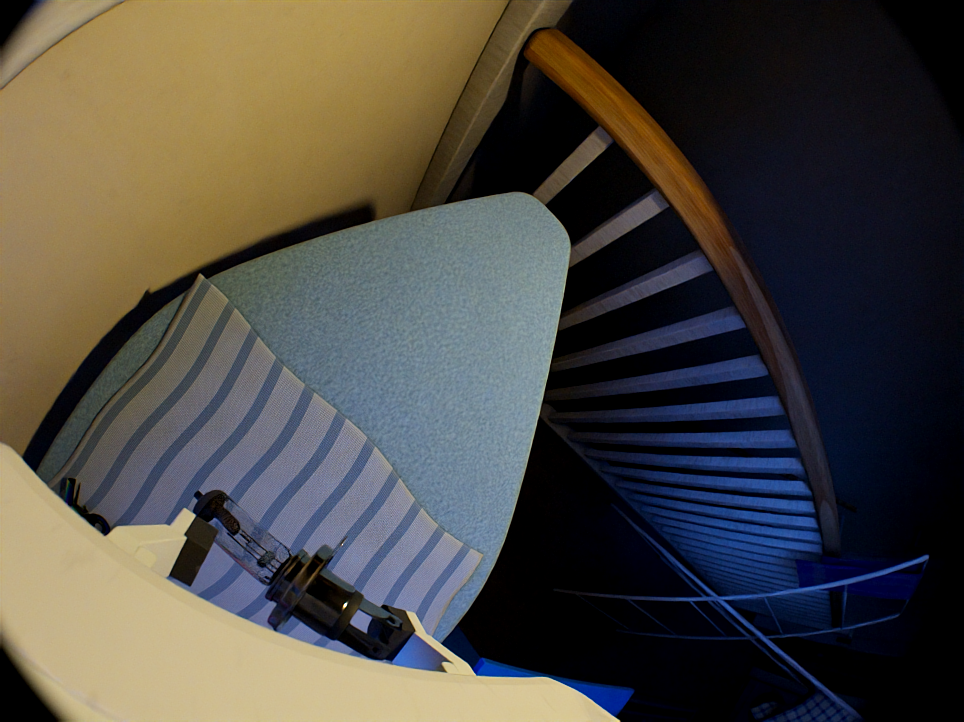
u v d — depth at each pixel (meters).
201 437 0.193
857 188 0.543
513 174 1.574
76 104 0.070
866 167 0.477
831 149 0.545
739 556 1.040
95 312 0.180
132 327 0.240
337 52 0.208
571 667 1.123
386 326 0.263
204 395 0.199
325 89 0.240
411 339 0.269
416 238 0.288
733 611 0.569
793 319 1.041
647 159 0.366
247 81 0.166
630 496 1.360
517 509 1.196
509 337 0.303
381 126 0.373
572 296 1.985
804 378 0.425
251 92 0.178
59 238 0.111
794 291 0.968
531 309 0.319
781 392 0.445
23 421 0.131
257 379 0.217
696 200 0.360
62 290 0.134
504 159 1.141
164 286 0.253
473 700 0.060
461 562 0.243
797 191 0.731
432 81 0.361
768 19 0.417
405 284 0.276
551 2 0.273
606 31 0.592
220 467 0.194
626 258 1.514
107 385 0.167
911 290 0.521
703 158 0.919
